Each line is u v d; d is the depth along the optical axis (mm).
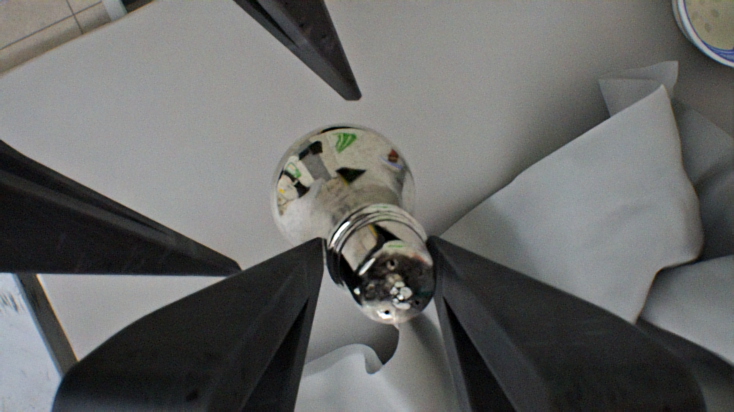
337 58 135
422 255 117
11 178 108
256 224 253
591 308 92
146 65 253
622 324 86
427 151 258
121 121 252
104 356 77
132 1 1101
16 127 249
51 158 249
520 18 263
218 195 253
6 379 281
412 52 260
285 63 257
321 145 167
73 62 252
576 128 262
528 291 101
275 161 255
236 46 256
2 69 1091
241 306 97
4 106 249
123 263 120
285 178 168
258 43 256
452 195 258
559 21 264
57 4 1102
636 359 75
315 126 256
